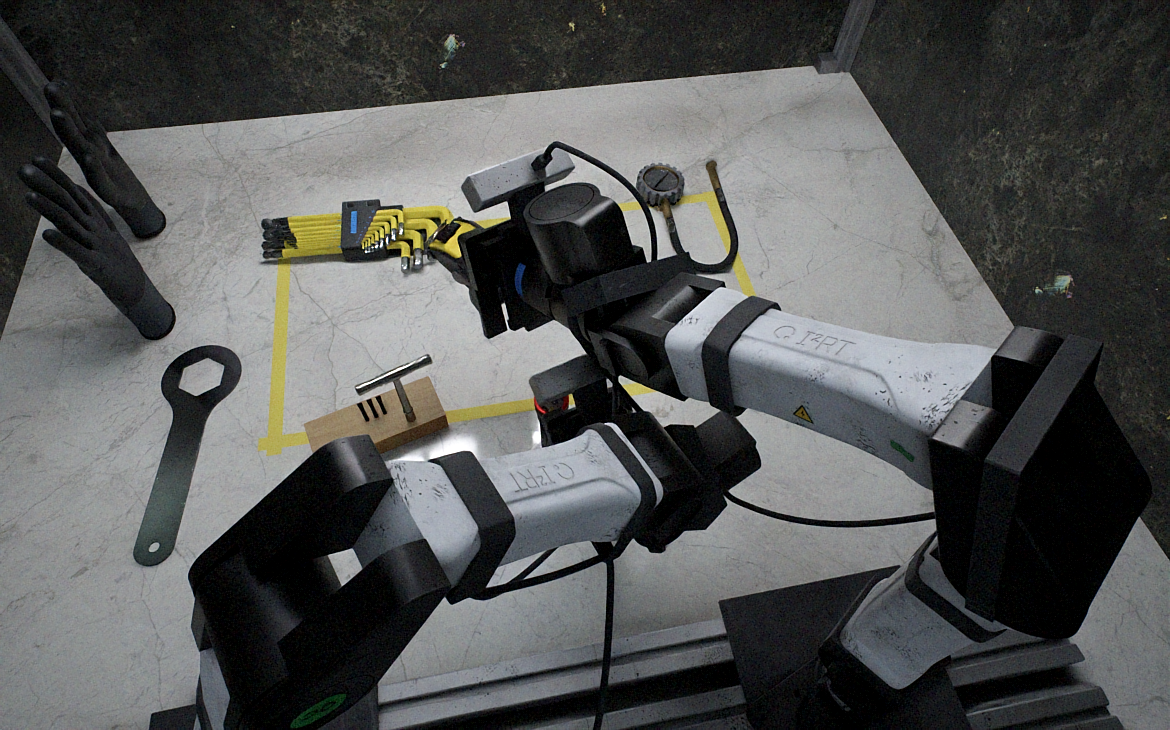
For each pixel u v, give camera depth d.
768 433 0.862
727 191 1.095
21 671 0.696
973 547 0.335
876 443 0.373
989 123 0.954
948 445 0.308
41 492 0.797
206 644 0.358
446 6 1.066
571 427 0.620
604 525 0.444
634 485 0.438
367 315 0.945
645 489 0.441
